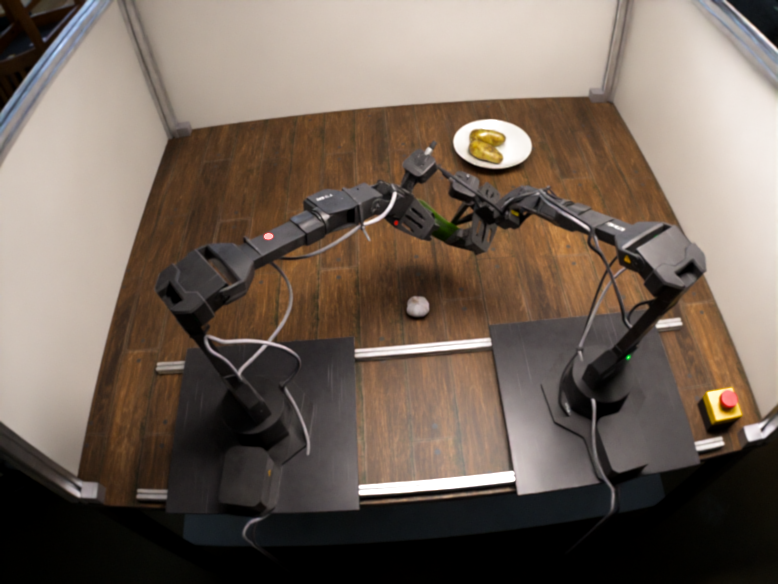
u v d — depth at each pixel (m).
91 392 1.169
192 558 1.489
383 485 1.006
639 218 1.405
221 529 1.543
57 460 0.988
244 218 1.491
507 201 0.954
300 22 1.512
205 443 1.069
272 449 1.047
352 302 1.296
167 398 1.165
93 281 1.231
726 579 1.503
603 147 1.590
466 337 1.218
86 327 1.180
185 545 1.444
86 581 1.632
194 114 1.732
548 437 1.034
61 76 1.089
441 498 1.005
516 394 1.097
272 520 1.558
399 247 1.390
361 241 1.410
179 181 1.612
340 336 1.240
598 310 1.237
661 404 1.053
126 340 1.266
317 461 1.037
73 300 1.133
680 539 1.618
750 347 1.079
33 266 0.985
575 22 1.540
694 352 1.147
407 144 1.639
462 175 1.013
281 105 1.737
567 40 1.591
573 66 1.666
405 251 1.381
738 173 1.072
